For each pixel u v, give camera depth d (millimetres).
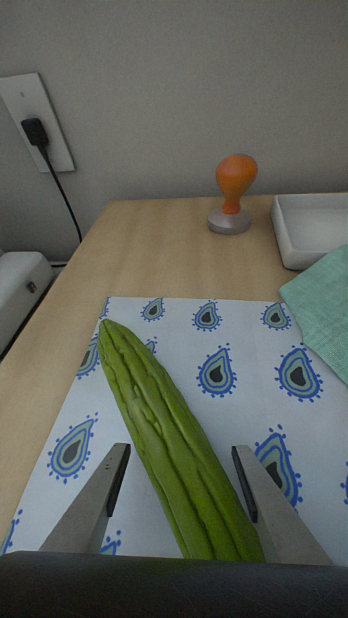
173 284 221
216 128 301
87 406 149
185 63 256
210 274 226
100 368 166
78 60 265
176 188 371
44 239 498
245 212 274
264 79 258
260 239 258
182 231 286
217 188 363
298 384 145
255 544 81
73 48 257
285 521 71
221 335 176
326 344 150
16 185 402
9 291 346
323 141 298
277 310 186
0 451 136
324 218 270
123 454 105
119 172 362
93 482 87
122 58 259
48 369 171
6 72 281
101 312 204
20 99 295
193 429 105
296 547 63
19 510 116
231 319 185
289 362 156
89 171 366
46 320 205
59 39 253
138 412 108
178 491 89
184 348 171
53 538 66
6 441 140
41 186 398
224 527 81
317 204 277
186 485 89
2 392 162
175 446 97
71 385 161
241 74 258
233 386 148
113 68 266
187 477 90
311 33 228
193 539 81
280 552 62
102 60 262
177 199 351
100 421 142
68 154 343
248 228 276
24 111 305
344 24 222
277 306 189
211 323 184
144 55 255
